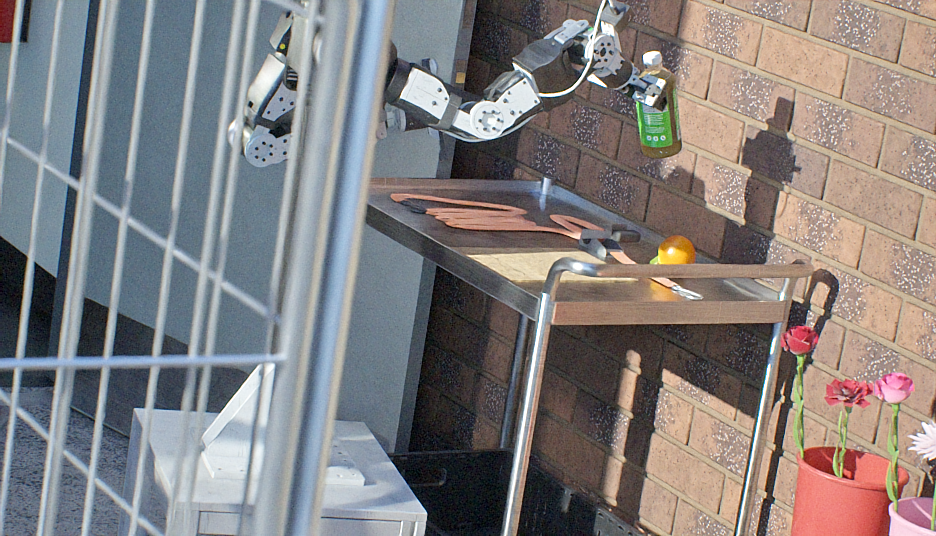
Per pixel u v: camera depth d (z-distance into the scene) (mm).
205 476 4277
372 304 5287
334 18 1614
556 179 5136
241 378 5581
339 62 1621
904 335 4276
